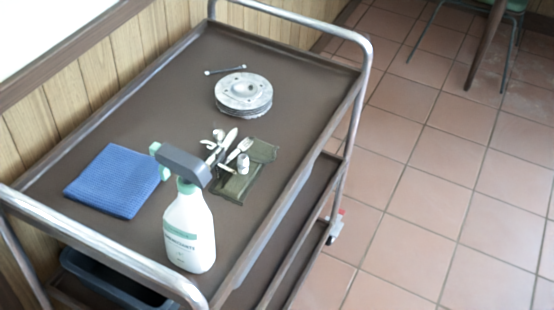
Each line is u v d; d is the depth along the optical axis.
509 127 2.524
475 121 2.542
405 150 2.380
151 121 1.232
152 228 1.022
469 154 2.381
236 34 1.490
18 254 1.122
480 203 2.183
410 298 1.861
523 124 2.544
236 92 1.267
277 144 1.199
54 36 1.083
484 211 2.154
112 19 1.198
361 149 2.370
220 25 1.497
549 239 2.072
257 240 0.989
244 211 1.062
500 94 2.696
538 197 2.222
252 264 1.350
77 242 0.968
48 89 1.125
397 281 1.908
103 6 1.184
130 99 1.283
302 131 1.233
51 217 0.895
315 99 1.317
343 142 2.398
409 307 1.836
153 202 1.066
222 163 1.144
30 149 1.142
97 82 1.265
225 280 0.926
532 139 2.472
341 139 2.411
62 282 1.304
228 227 1.032
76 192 1.056
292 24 2.345
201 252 0.907
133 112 1.251
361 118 2.517
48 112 1.151
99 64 1.247
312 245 1.813
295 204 1.511
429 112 2.574
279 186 1.112
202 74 1.365
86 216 1.034
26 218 1.015
